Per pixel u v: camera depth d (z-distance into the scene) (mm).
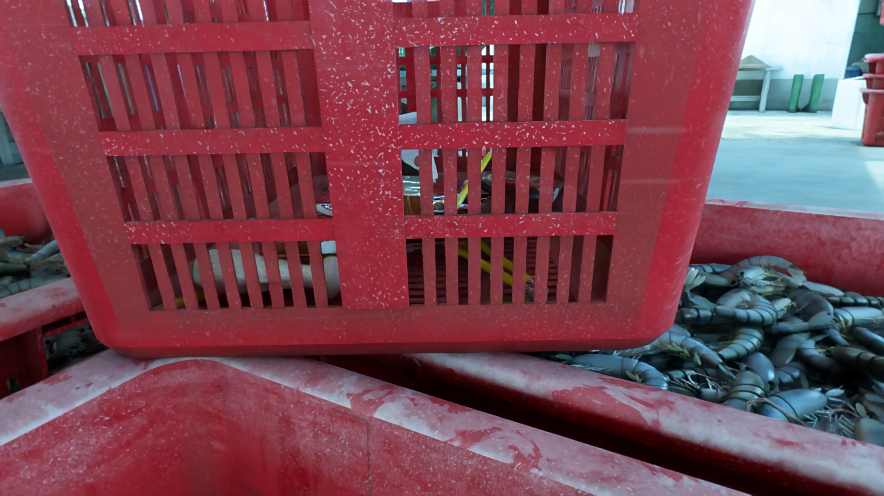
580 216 247
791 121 4461
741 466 222
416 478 241
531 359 283
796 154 2828
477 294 265
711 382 382
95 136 235
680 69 222
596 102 228
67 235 255
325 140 233
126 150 236
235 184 243
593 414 251
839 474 205
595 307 267
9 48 220
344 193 242
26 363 407
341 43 217
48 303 379
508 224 249
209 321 272
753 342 431
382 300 264
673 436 234
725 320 460
